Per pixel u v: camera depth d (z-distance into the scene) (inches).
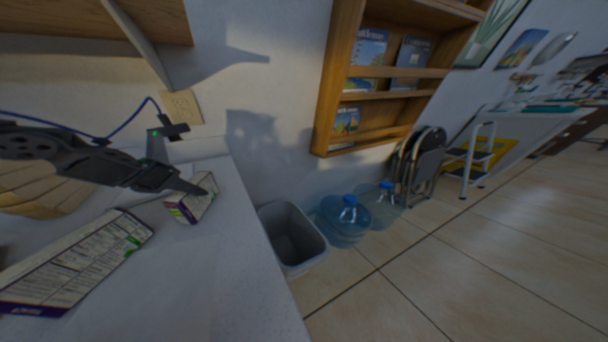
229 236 6.62
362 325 19.57
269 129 18.91
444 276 24.25
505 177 50.55
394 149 37.26
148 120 13.25
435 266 25.74
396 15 14.96
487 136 43.91
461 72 28.56
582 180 46.37
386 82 21.47
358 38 15.54
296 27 13.50
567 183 45.40
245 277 5.00
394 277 24.54
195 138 15.86
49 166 9.38
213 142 16.29
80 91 10.61
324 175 31.21
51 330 4.04
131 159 5.29
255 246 6.08
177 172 6.26
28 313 3.71
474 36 23.53
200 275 5.14
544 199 39.52
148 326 3.99
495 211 36.62
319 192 34.98
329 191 36.82
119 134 13.02
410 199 40.95
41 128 3.98
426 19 16.14
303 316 20.74
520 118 38.38
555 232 30.39
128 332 3.91
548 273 23.78
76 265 4.48
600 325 18.34
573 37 36.01
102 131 12.43
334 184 35.61
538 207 37.00
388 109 25.52
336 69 15.07
